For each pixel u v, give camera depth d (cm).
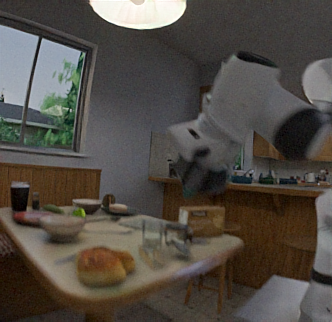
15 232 67.5
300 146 33.6
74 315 130.3
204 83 306.5
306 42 210.9
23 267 114.7
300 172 476.4
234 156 39.2
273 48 238.4
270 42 227.1
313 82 46.4
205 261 61.9
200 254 67.0
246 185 175.3
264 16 184.2
